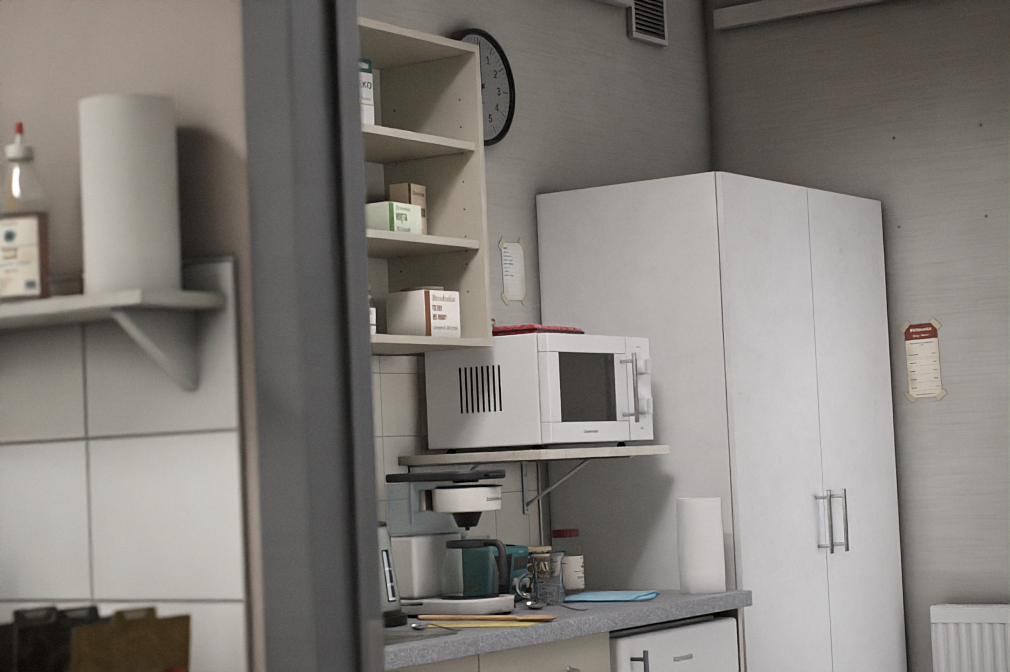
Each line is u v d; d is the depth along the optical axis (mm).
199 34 2469
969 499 5810
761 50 6218
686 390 5203
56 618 2322
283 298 2375
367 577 2425
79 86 2583
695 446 5184
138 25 2527
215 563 2421
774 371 5323
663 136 6069
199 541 2436
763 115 6209
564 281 5420
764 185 5351
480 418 4834
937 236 5883
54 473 2578
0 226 2511
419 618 4367
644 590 5176
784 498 5319
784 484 5324
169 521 2464
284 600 2363
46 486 2585
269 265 2388
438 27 5169
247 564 2402
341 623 2379
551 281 5443
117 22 2548
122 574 2506
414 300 4640
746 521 5140
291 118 2376
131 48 2533
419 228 4651
